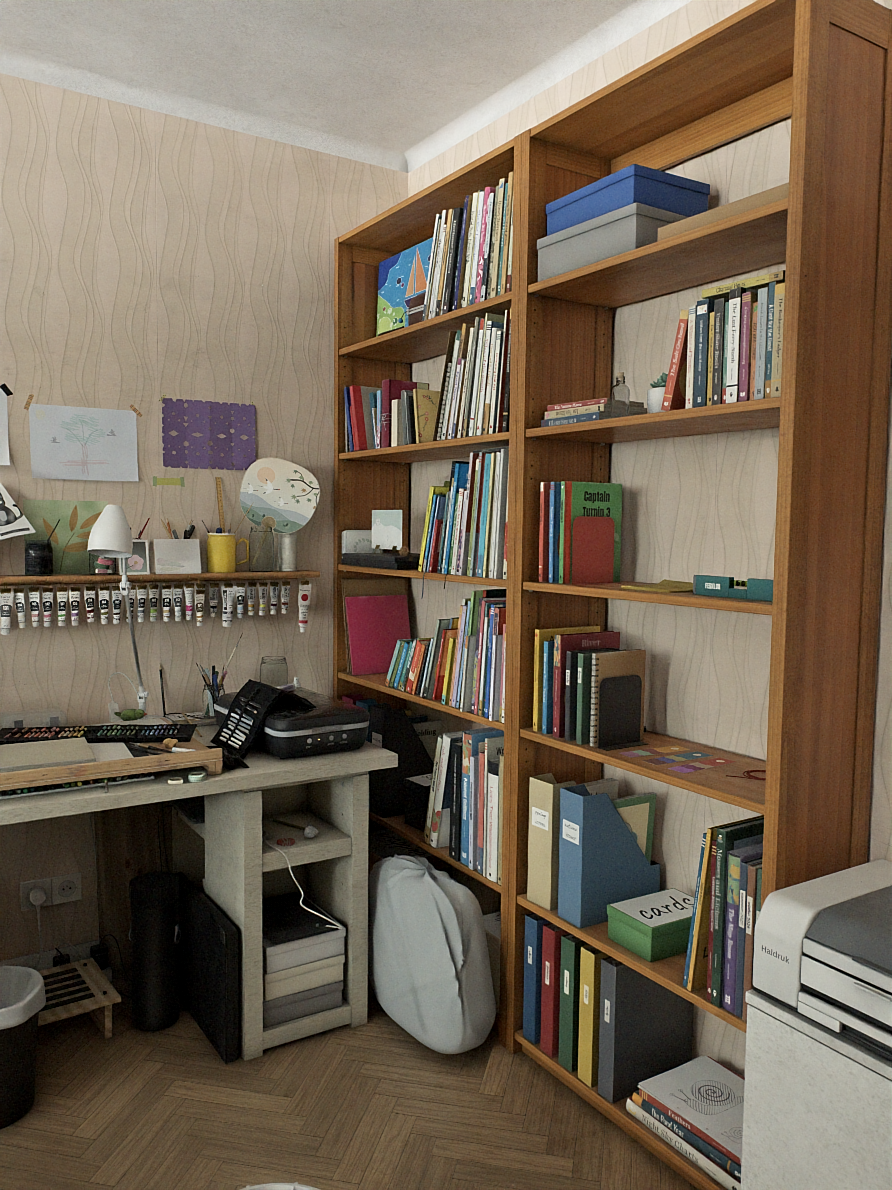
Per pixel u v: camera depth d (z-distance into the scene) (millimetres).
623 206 1992
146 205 2780
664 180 2003
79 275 2694
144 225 2781
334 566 3169
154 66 2596
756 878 1737
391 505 3252
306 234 3057
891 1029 1340
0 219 2575
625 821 2223
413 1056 2372
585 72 2470
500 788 2407
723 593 1859
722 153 2099
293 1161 1977
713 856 1823
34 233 2623
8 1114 2075
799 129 1598
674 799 2282
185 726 2596
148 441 2832
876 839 1834
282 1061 2343
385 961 2483
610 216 2016
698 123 2112
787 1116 1488
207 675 2836
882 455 1771
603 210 2047
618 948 2067
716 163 2114
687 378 1839
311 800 2678
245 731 2478
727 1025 2165
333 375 3145
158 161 2790
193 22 2365
